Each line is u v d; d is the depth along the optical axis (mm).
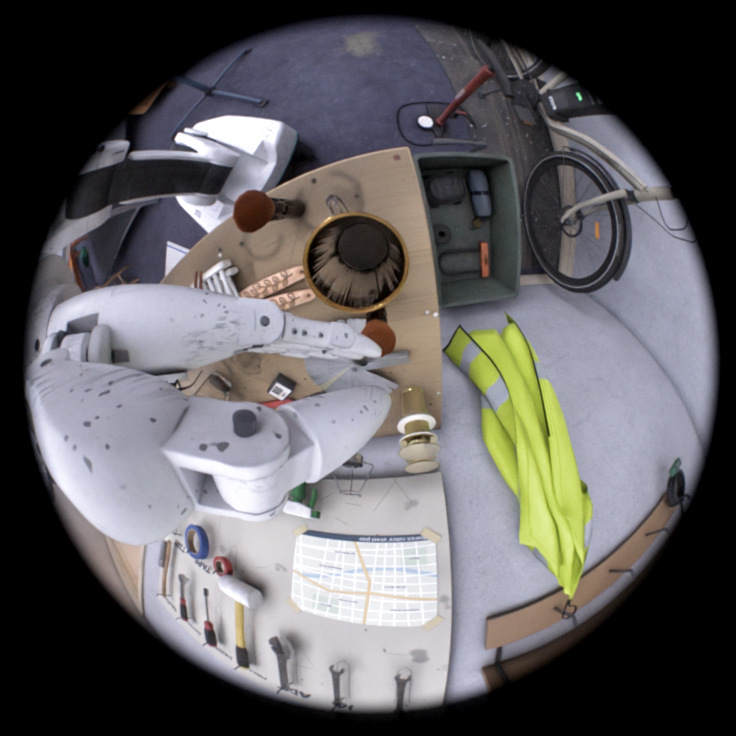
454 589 188
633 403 240
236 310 54
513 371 379
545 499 196
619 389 301
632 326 373
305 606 179
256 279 231
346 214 109
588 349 460
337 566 256
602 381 357
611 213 179
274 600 183
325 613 167
